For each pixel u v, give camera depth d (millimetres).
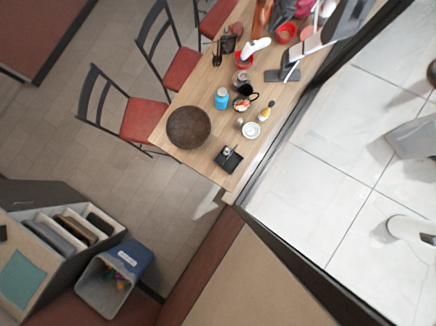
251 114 834
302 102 1515
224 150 749
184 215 1859
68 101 2129
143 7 2157
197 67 884
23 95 2199
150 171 1943
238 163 814
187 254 1817
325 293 276
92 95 2106
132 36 2133
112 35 2160
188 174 1899
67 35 2143
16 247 1027
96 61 2146
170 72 1209
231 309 480
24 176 2086
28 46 1895
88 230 1530
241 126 833
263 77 846
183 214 1861
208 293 725
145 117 1187
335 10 447
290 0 593
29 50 1920
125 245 1654
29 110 2169
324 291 280
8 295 997
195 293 906
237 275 572
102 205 1958
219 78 867
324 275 312
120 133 1204
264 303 371
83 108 918
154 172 1937
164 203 1893
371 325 203
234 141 829
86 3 2130
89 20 2214
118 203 1942
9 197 1237
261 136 819
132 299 1568
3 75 2257
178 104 874
